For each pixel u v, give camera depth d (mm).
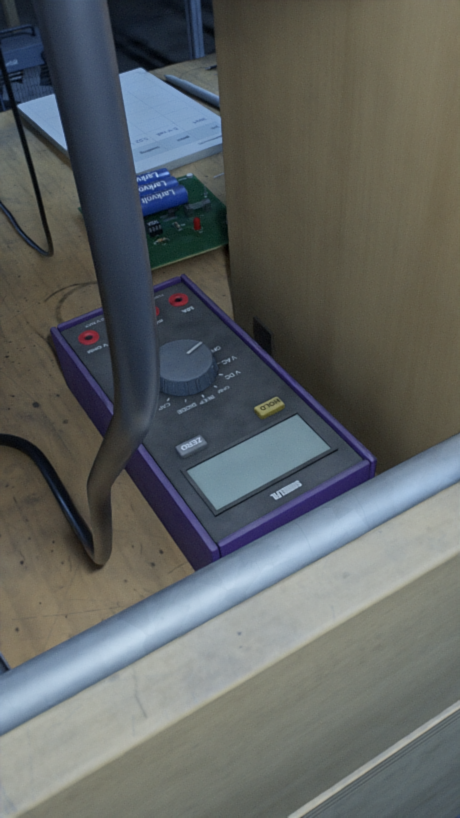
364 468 323
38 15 68
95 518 227
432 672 246
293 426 344
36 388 438
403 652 216
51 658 175
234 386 366
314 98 291
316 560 194
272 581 190
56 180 619
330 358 368
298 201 334
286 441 337
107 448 139
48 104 710
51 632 325
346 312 336
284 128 320
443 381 291
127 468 379
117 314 92
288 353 411
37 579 345
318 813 279
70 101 72
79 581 343
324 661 187
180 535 335
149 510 369
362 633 188
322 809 278
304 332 383
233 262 428
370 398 349
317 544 195
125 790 172
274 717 193
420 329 290
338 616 177
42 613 332
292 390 362
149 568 345
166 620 181
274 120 324
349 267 318
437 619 213
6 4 2994
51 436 410
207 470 328
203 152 626
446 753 339
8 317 489
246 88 335
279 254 372
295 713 200
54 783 154
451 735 319
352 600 179
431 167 247
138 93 716
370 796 311
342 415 382
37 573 347
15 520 370
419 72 235
